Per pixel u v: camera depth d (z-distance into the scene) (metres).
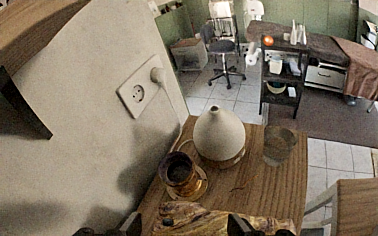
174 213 0.191
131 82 0.301
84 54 0.206
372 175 0.619
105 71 0.252
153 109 0.392
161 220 0.194
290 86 1.356
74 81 0.202
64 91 0.189
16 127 0.124
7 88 0.052
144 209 0.328
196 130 0.313
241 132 0.297
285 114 1.389
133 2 0.262
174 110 0.442
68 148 0.206
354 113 1.065
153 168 0.424
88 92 0.229
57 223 0.175
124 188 0.331
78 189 0.224
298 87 1.577
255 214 0.260
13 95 0.062
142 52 0.323
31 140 0.147
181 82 2.281
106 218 0.282
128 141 0.330
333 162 0.906
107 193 0.286
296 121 1.293
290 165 0.302
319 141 1.081
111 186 0.296
